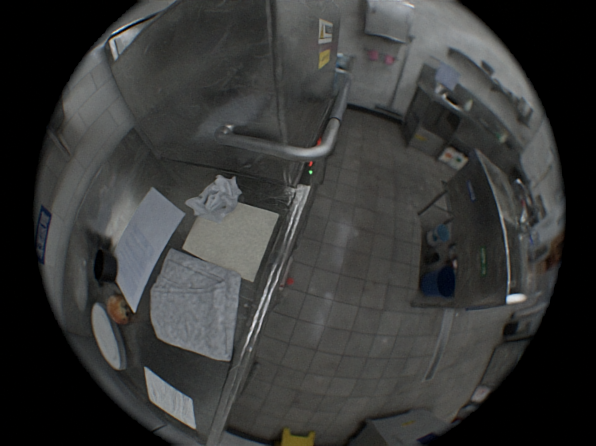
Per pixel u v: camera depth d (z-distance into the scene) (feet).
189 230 1.204
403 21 1.875
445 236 3.399
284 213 1.274
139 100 0.756
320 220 4.290
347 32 3.586
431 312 2.949
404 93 5.171
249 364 0.764
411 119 5.489
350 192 4.693
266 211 1.268
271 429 1.382
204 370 0.673
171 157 1.565
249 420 1.539
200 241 1.148
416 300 3.183
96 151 0.696
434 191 4.774
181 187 1.419
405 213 4.364
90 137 0.535
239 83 0.651
